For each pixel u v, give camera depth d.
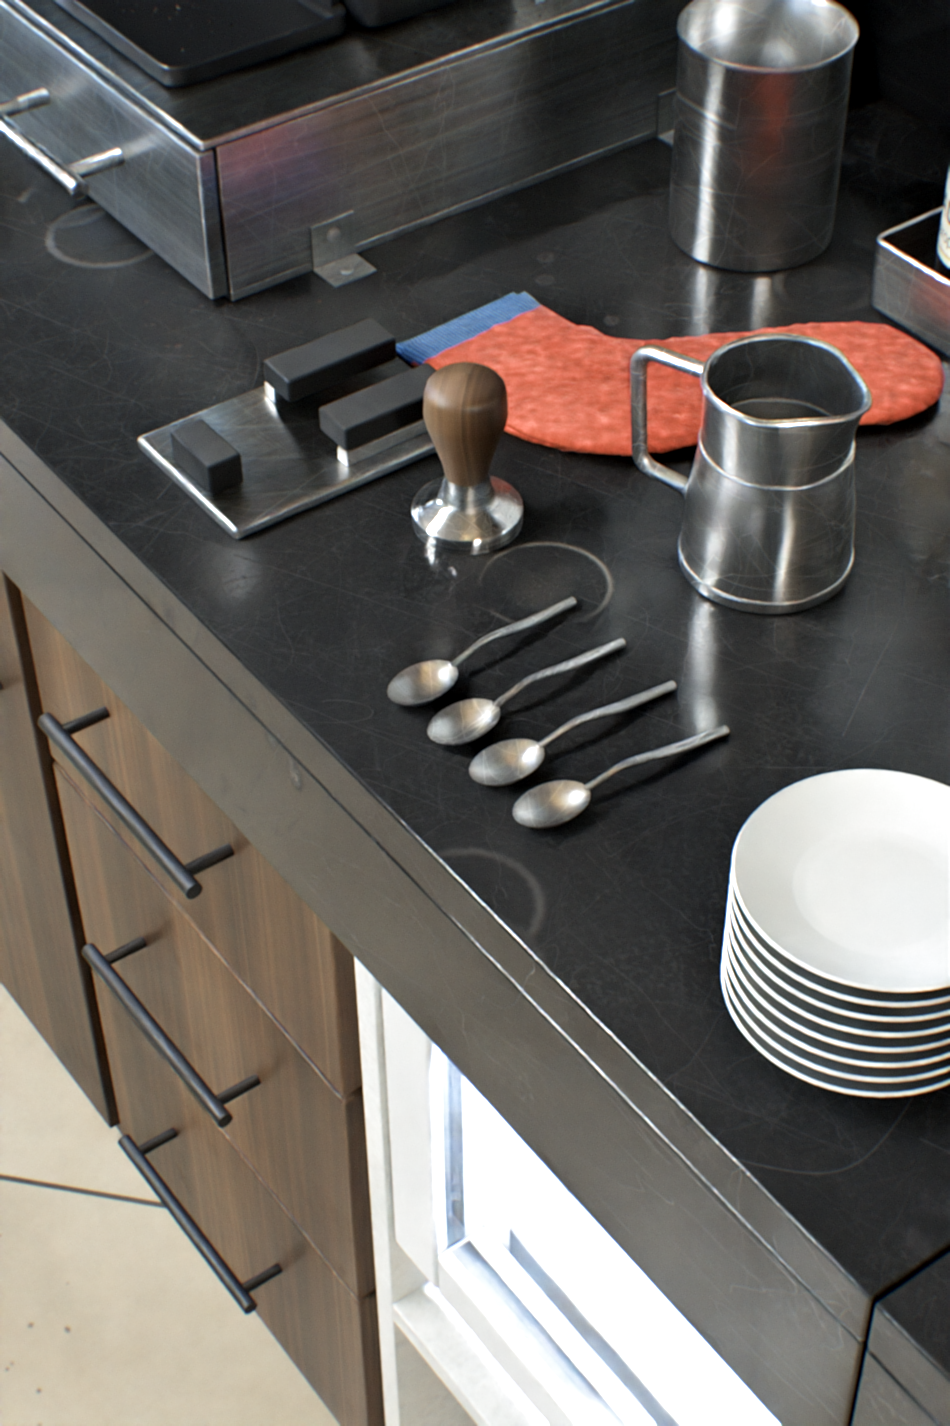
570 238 1.362
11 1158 1.994
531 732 1.049
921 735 1.045
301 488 1.173
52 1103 2.037
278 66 1.303
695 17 1.306
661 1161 0.929
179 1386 1.830
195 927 1.440
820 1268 0.851
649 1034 0.919
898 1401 0.844
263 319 1.302
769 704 1.061
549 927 0.962
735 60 1.343
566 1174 1.018
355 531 1.159
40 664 1.477
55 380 1.260
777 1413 0.937
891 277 1.276
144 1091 1.717
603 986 0.938
